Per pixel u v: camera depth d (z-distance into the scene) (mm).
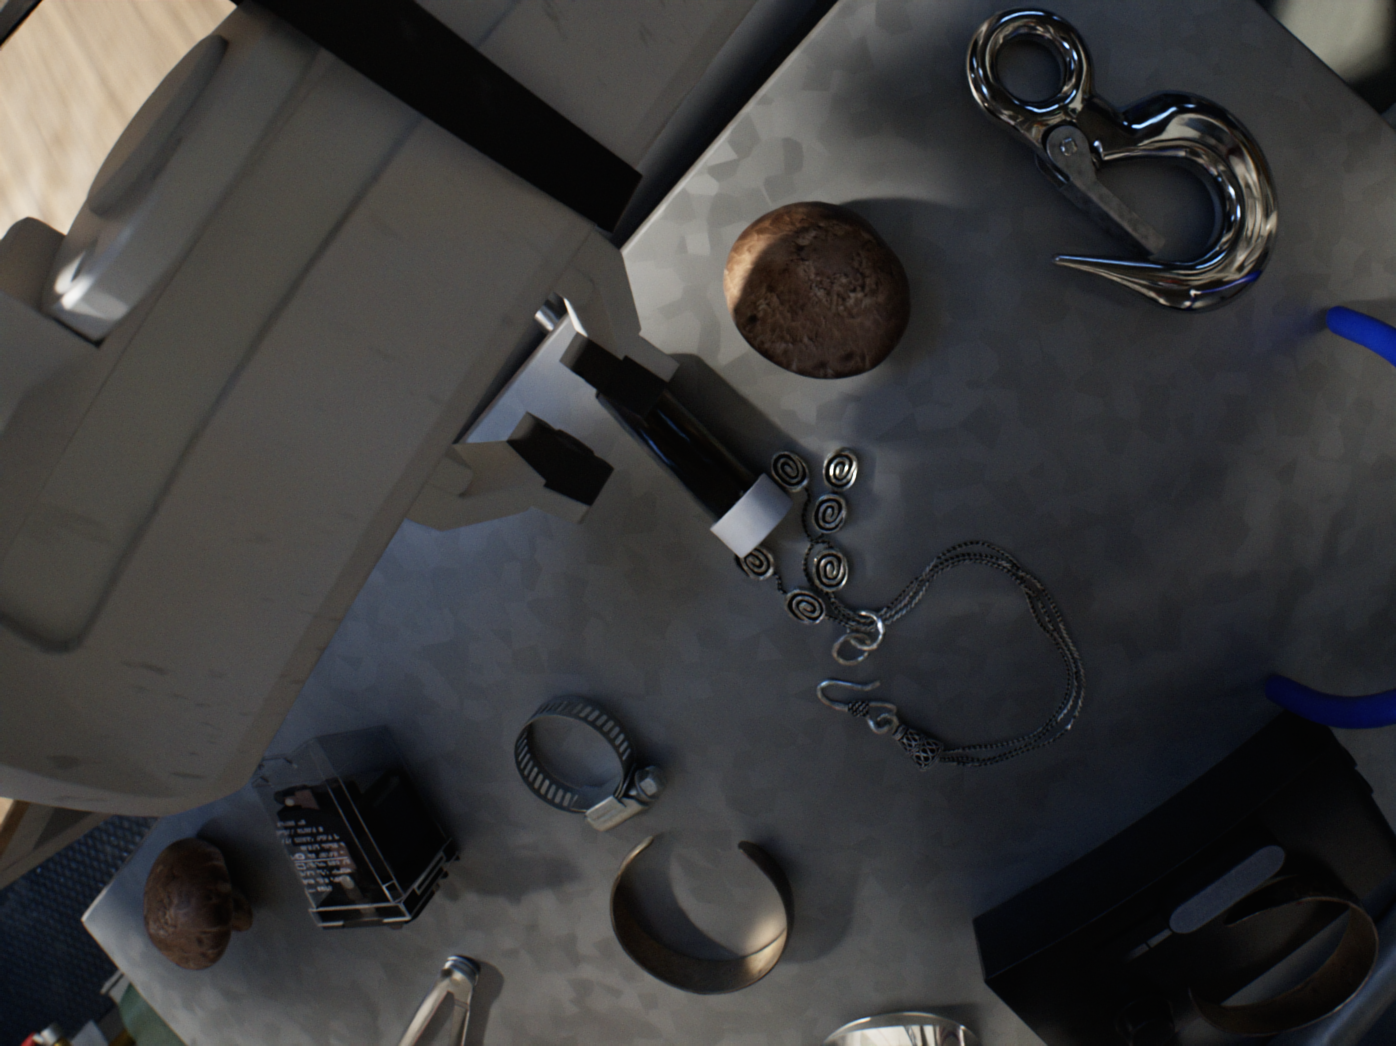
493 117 105
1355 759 171
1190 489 196
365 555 97
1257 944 136
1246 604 187
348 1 82
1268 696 173
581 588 191
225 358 82
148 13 274
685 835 172
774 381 205
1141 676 183
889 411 203
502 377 800
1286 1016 122
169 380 76
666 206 216
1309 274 209
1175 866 145
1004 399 203
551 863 167
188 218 67
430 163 103
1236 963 134
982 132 220
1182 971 135
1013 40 219
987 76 211
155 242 64
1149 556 192
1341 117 220
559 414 202
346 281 94
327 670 181
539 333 812
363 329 96
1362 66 614
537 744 178
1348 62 631
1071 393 203
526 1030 148
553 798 166
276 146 87
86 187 255
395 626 186
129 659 66
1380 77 598
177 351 77
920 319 208
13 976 658
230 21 100
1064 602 189
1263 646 183
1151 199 215
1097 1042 129
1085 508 195
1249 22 227
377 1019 145
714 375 205
